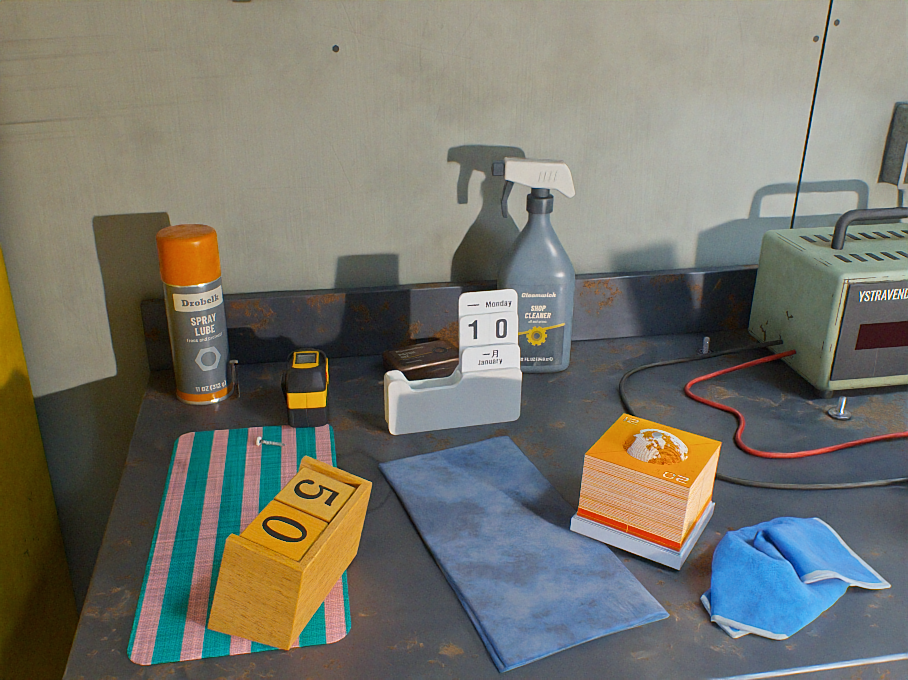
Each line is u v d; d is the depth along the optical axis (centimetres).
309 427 97.9
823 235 111.4
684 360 113.3
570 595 73.0
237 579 66.0
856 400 105.4
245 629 67.9
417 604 72.3
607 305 118.8
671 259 120.2
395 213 110.4
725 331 123.7
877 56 113.8
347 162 106.8
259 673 65.4
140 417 100.1
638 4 105.6
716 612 70.7
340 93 103.4
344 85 103.1
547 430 98.2
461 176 110.1
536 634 68.8
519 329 108.2
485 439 96.3
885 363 103.6
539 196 103.5
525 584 74.2
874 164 120.0
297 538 66.4
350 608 71.8
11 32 94.7
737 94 112.4
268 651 67.4
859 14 111.1
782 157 117.1
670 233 118.6
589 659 67.0
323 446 94.3
